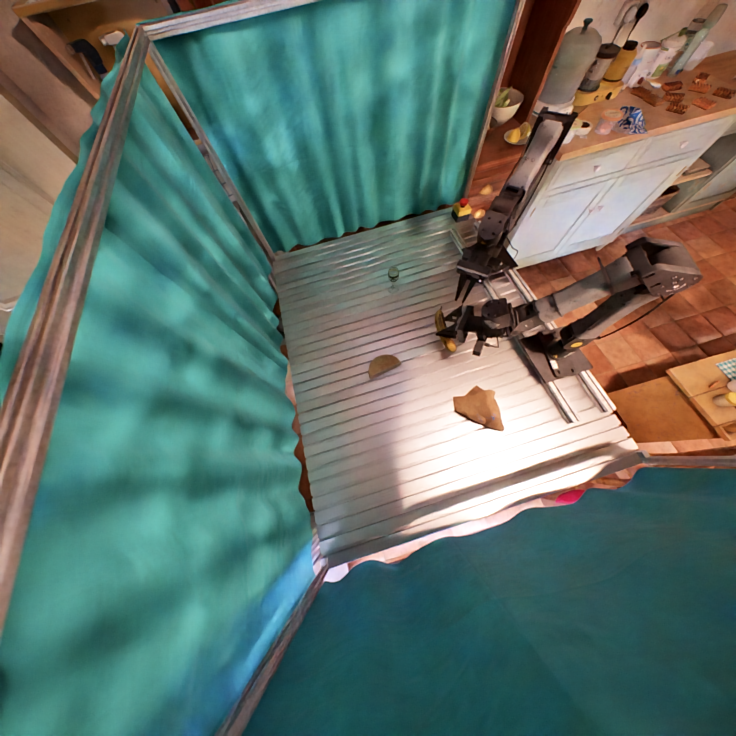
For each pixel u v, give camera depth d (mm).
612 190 1409
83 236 255
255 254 979
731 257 1861
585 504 627
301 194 944
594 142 1112
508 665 256
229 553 366
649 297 477
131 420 289
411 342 895
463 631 328
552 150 611
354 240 1128
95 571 215
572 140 1131
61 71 857
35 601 176
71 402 234
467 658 290
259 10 543
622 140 1121
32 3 665
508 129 1208
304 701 303
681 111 1134
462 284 683
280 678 348
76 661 186
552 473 693
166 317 388
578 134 1143
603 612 297
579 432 729
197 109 673
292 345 931
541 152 562
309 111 740
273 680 344
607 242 1888
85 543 218
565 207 1436
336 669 326
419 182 1027
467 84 792
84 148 331
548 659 247
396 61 693
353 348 916
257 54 623
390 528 672
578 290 502
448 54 718
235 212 852
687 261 413
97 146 322
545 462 705
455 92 801
